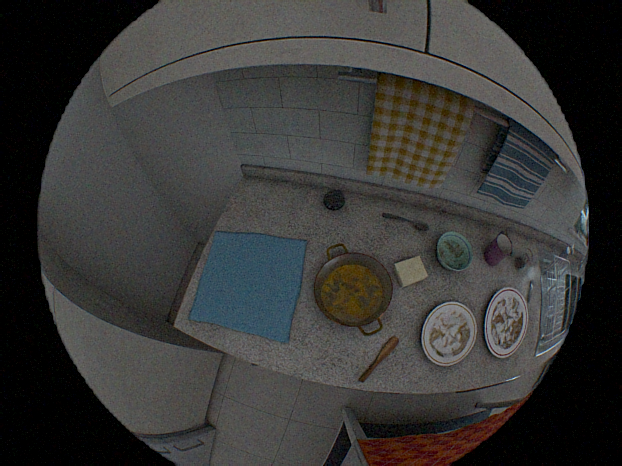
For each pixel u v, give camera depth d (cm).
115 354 40.8
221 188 102.1
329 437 97.5
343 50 15.5
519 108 12.3
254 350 54.4
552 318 43.2
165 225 135.1
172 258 147.0
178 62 17.9
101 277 81.1
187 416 75.5
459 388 42.6
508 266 60.5
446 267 59.0
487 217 67.6
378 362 50.2
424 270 60.8
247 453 86.9
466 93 14.7
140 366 52.2
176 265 152.4
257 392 117.2
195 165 91.5
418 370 48.5
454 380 44.5
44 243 26.5
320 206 77.2
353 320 57.3
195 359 90.8
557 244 58.0
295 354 53.7
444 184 65.2
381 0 7.7
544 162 33.0
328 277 64.0
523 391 71.1
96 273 77.2
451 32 9.9
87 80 30.6
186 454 49.3
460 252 63.3
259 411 109.4
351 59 16.1
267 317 58.8
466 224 70.7
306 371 51.2
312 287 63.2
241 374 123.8
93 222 73.8
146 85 20.8
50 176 32.0
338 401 112.9
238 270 66.3
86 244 69.4
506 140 36.4
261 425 103.2
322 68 45.5
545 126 11.1
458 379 44.4
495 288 57.3
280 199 79.5
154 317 123.6
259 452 88.7
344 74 40.8
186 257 163.8
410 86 37.6
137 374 49.2
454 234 63.3
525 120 12.8
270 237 71.4
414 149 50.3
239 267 66.8
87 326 31.1
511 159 39.7
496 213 65.8
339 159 70.2
